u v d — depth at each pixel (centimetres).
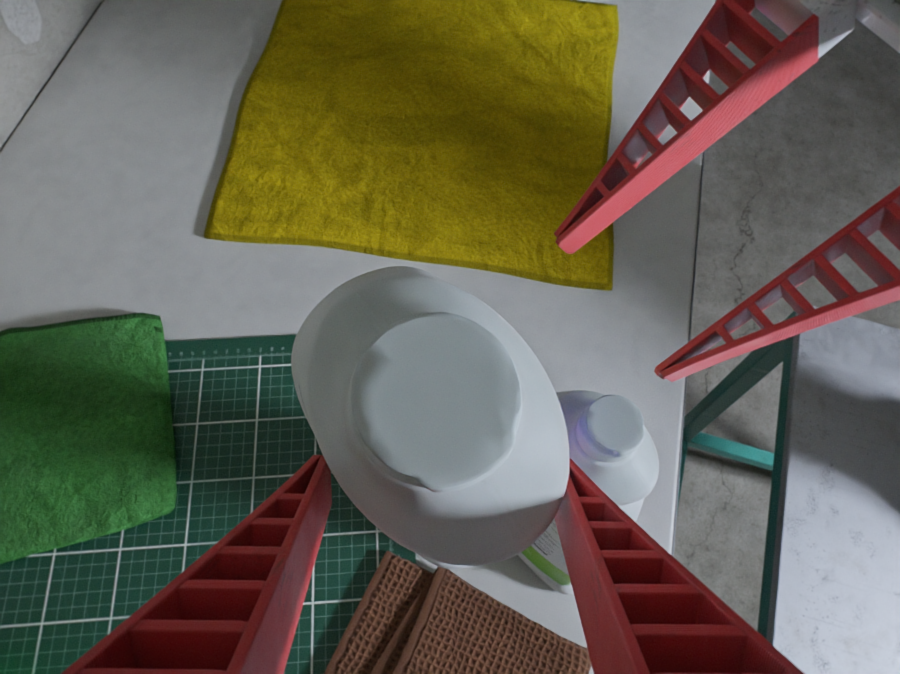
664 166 21.0
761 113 193.4
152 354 58.0
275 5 79.6
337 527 53.1
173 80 73.9
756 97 20.4
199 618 11.1
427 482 10.6
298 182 67.8
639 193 21.6
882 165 186.1
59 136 70.0
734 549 139.4
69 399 55.8
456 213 66.7
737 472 146.6
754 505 143.6
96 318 59.1
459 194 67.7
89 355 57.5
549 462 13.8
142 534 52.5
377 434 10.7
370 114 72.1
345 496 54.2
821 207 179.1
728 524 141.6
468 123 71.9
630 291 63.7
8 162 68.3
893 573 71.4
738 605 134.6
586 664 48.3
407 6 79.6
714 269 169.5
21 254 63.6
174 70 74.6
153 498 52.6
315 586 51.1
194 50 76.0
